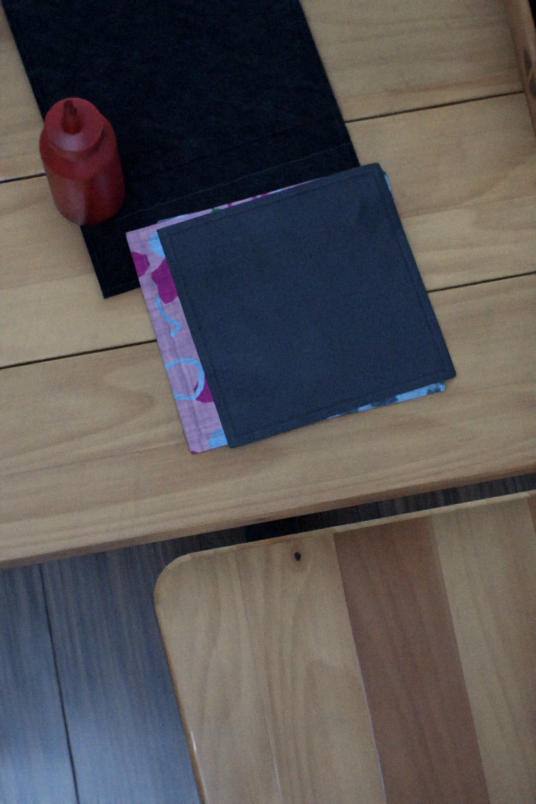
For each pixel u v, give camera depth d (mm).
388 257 1703
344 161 1722
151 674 2367
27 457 1664
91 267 1703
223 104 1733
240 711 1904
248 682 1910
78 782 2338
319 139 1726
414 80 1743
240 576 1934
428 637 1921
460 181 1722
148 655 2372
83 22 1750
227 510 1654
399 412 1674
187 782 2338
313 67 1742
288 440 1668
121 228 1707
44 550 1646
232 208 1708
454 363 1684
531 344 1688
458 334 1690
